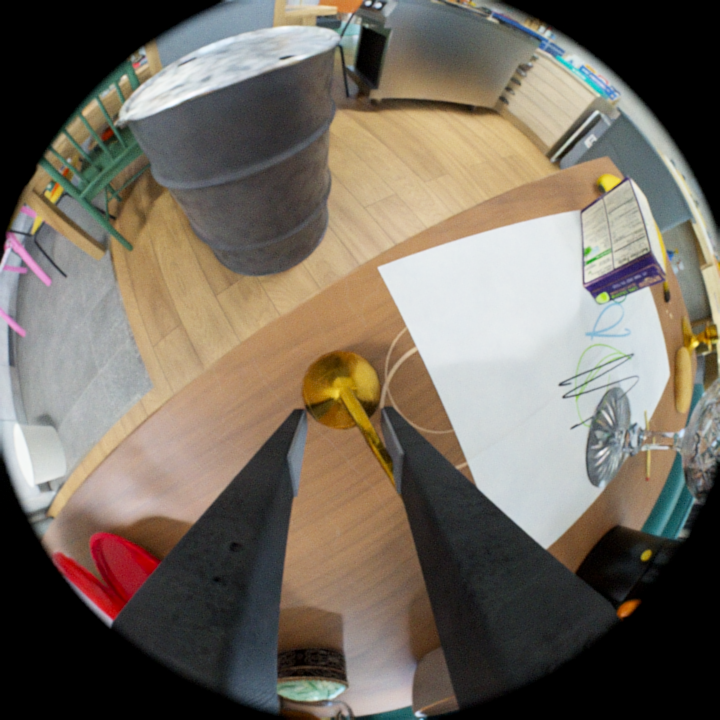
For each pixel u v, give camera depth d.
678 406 0.158
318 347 0.126
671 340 0.175
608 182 0.159
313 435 0.121
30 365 0.671
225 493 0.051
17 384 0.583
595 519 0.131
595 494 0.133
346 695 0.082
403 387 0.128
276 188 0.523
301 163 0.502
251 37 0.269
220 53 0.247
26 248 0.699
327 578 0.110
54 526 0.069
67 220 0.497
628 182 0.095
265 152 0.403
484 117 1.224
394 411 0.107
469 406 0.130
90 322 0.798
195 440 0.113
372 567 0.114
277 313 0.906
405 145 1.079
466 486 0.054
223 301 0.890
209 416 0.116
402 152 1.068
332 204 0.985
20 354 0.644
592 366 0.144
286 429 0.089
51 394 0.701
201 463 0.112
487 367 0.134
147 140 0.261
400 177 1.041
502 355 0.135
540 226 0.153
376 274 0.134
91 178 0.434
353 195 1.001
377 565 0.114
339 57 1.217
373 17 0.468
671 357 0.171
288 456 0.072
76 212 0.833
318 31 0.268
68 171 0.420
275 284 0.918
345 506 0.118
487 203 0.150
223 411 0.117
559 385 0.138
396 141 1.078
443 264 0.138
